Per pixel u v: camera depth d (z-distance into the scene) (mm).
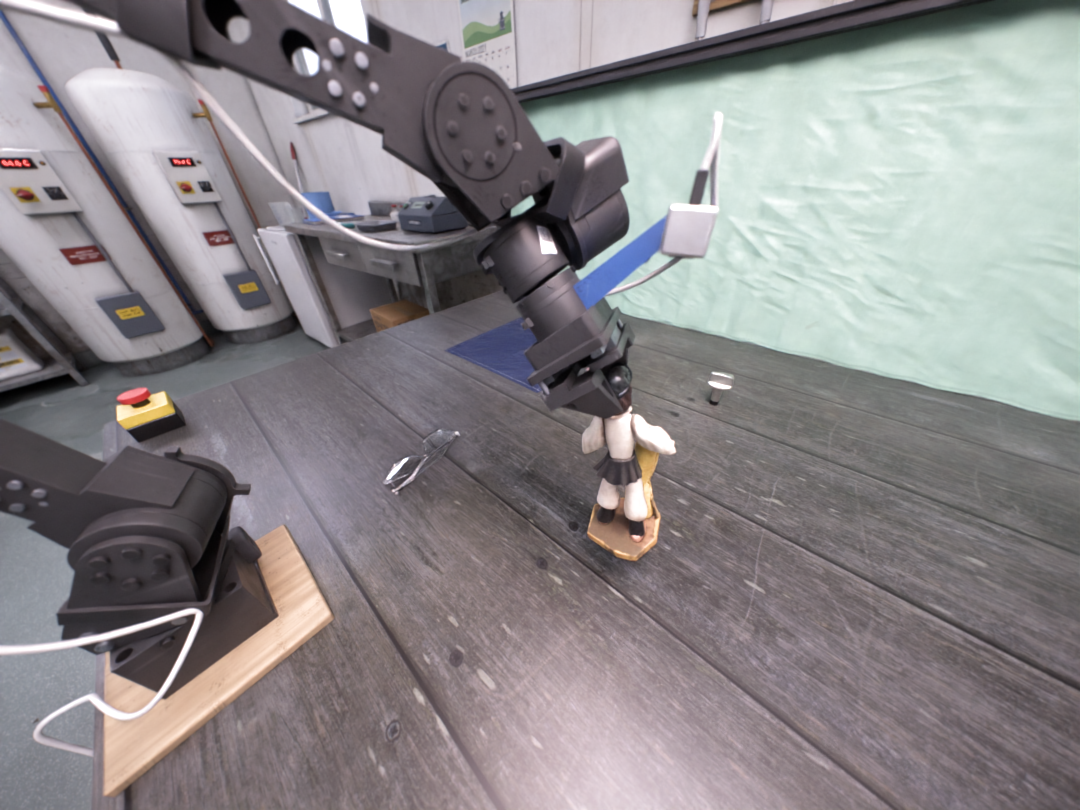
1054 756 252
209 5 160
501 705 288
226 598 298
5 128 1670
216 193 2264
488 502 467
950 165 531
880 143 569
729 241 779
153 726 277
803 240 692
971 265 561
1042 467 481
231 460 559
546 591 365
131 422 590
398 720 283
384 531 435
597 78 782
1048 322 540
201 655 300
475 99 181
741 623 333
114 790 250
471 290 2119
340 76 168
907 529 409
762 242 738
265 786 255
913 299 625
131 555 228
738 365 756
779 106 632
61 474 219
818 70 580
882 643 314
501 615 347
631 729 273
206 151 2239
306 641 334
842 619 332
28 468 207
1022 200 504
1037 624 322
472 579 379
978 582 356
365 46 166
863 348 700
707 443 549
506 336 937
